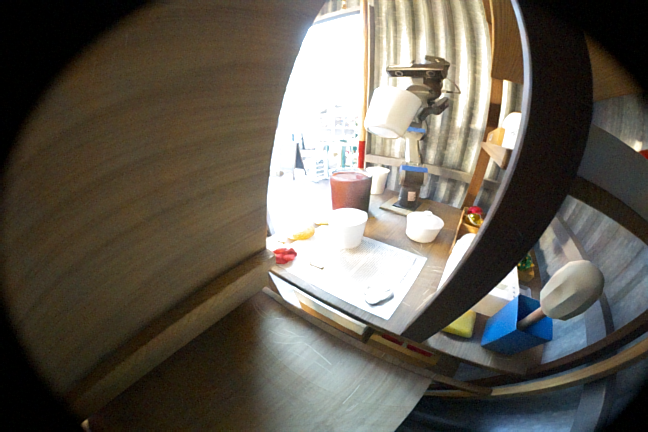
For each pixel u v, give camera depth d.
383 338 0.507
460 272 0.138
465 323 0.264
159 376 0.186
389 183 0.879
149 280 0.113
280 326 0.354
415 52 0.372
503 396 0.162
